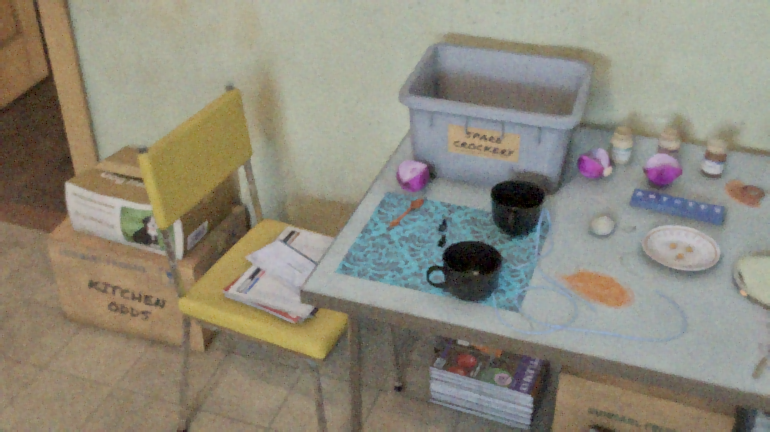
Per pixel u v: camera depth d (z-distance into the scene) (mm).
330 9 2368
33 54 4044
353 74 2447
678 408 2179
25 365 2645
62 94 2801
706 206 1924
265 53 2504
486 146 1965
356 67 2433
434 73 2164
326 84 2492
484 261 1734
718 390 1534
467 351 2518
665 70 2163
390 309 1682
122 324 2738
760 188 2024
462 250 1731
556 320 1659
